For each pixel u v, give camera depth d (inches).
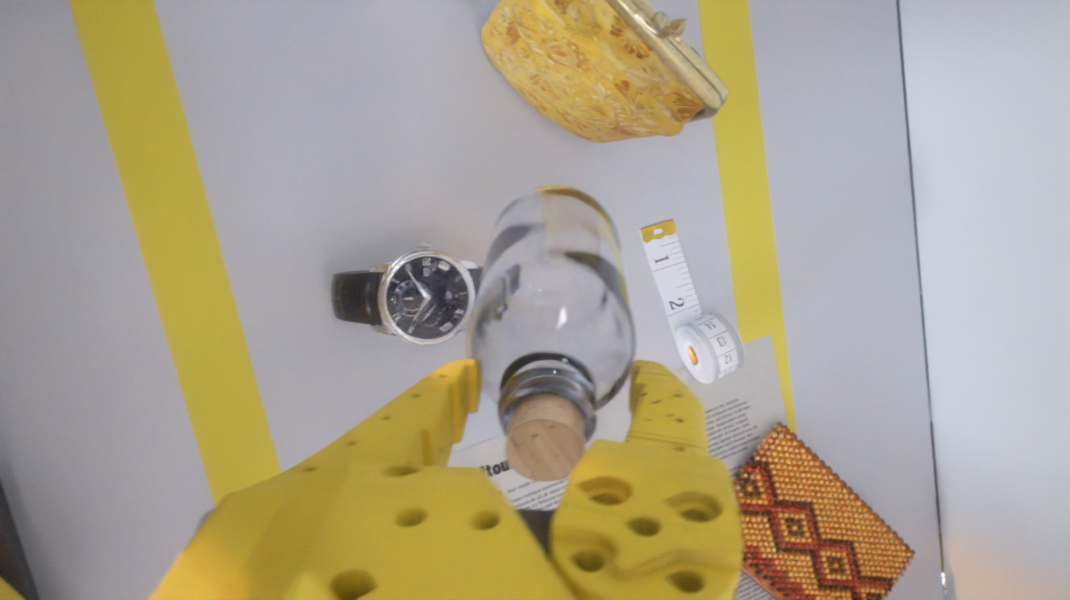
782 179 15.63
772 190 15.58
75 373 11.71
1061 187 13.60
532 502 14.57
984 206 15.19
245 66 11.99
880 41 16.04
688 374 15.40
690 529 2.93
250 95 12.07
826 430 16.81
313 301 12.77
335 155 12.61
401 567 2.74
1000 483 16.34
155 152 11.71
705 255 15.23
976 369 16.27
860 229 16.46
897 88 16.33
